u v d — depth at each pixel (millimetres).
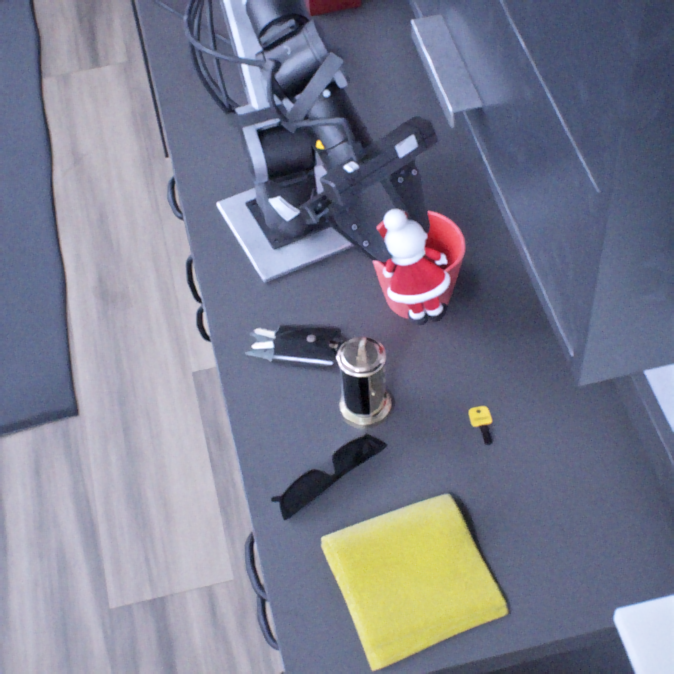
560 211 869
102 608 2275
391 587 1280
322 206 1300
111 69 3199
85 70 3202
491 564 1298
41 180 2950
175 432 2502
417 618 1259
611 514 1326
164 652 2216
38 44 3262
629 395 1381
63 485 2441
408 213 1317
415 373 1453
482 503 1343
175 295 2722
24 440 2511
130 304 2714
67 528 2381
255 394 1448
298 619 1273
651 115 708
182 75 1801
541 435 1391
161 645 2224
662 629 1034
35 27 3306
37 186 2939
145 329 2669
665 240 800
